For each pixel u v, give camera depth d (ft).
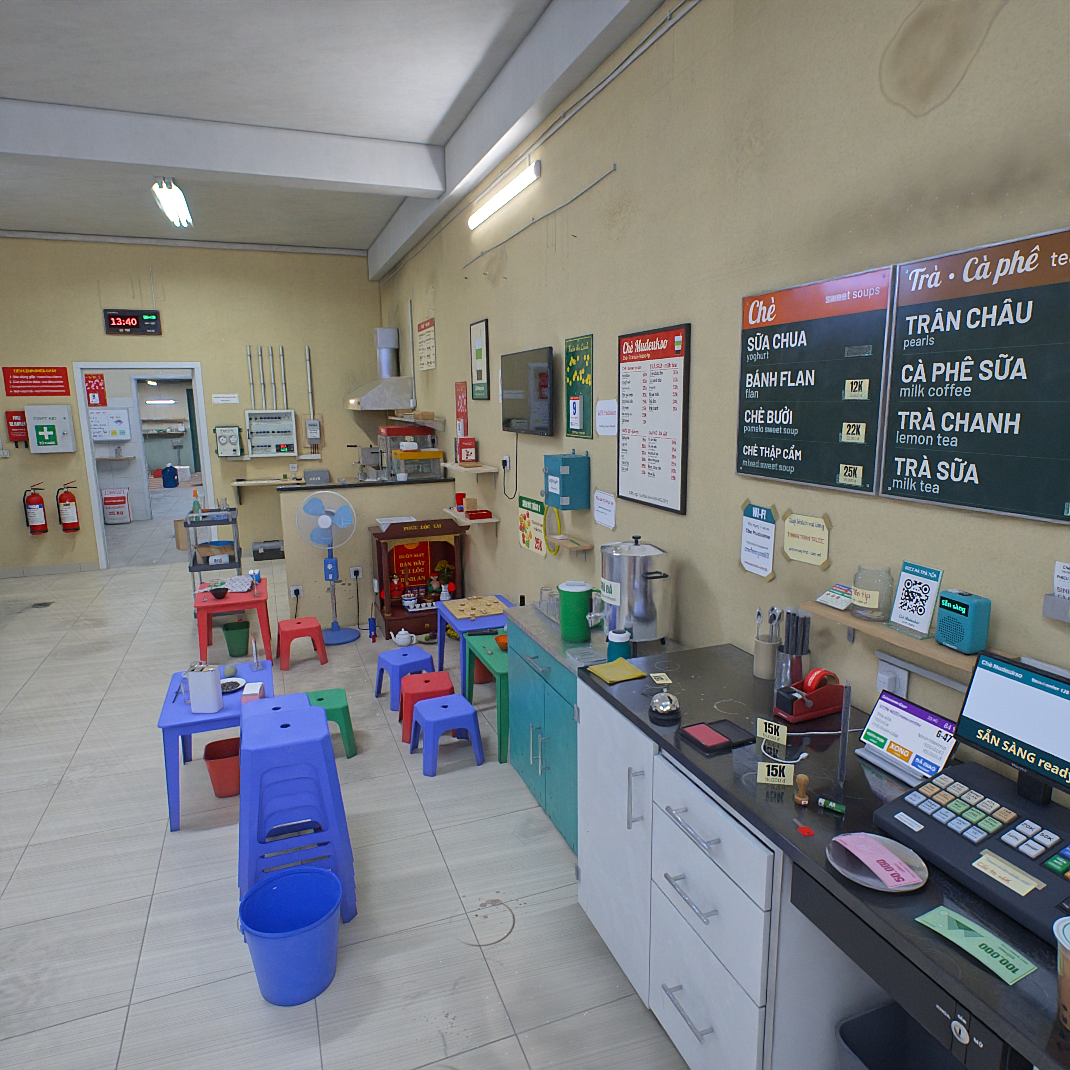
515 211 12.774
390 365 23.777
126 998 6.872
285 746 7.397
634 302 9.114
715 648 7.622
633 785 6.189
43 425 22.891
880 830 4.414
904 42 5.191
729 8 6.948
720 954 5.116
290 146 14.275
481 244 14.741
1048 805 4.181
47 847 9.237
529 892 8.255
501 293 13.834
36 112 12.763
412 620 17.089
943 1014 3.395
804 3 6.050
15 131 12.704
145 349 23.960
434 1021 6.563
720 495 7.734
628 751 6.226
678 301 8.182
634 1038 6.357
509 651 10.364
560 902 8.082
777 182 6.527
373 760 11.331
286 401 25.802
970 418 4.886
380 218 21.328
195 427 57.708
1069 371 4.269
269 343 25.274
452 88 12.466
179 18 10.054
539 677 9.257
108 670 15.344
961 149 4.851
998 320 4.648
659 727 5.830
